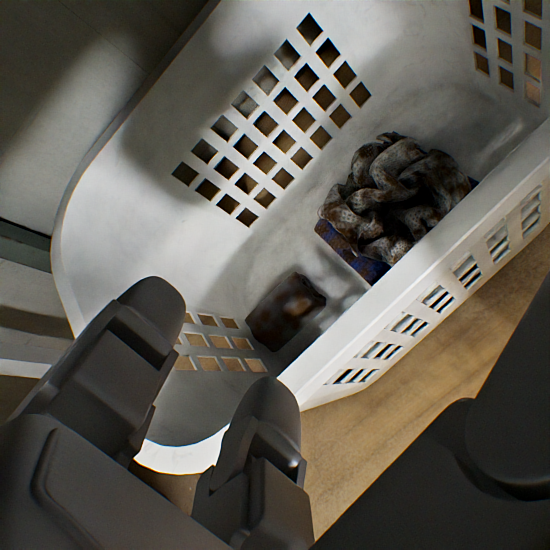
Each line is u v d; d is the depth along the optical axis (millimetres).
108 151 517
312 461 561
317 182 657
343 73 695
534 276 490
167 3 594
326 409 569
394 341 452
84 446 83
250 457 149
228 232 646
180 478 1001
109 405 110
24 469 70
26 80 578
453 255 292
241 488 133
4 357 650
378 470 519
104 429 112
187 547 81
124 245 559
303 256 641
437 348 521
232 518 126
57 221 521
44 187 684
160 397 434
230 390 503
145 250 577
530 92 543
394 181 528
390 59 580
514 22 434
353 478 531
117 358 122
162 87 499
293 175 634
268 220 663
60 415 111
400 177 543
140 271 563
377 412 536
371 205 555
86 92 621
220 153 572
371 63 579
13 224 700
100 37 584
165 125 525
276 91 553
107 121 661
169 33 619
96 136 668
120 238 557
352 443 542
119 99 648
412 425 513
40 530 61
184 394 456
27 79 578
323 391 426
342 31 541
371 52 569
